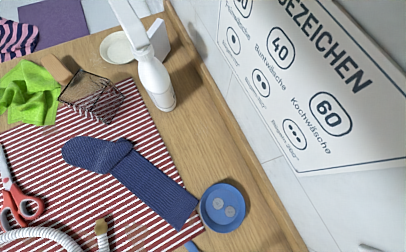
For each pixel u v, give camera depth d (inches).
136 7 38.53
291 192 10.58
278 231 13.71
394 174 4.61
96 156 15.25
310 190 8.59
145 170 14.91
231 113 14.77
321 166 6.93
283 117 7.97
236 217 13.81
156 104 15.81
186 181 14.86
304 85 6.05
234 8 8.07
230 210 13.96
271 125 9.28
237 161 15.43
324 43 4.79
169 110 16.51
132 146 15.21
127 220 13.82
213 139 16.06
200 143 15.93
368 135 4.69
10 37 32.53
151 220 13.83
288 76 6.60
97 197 14.34
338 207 7.18
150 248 13.22
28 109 16.41
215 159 15.47
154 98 14.47
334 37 4.48
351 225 6.90
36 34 32.74
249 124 12.36
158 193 14.34
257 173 13.46
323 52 4.92
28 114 16.53
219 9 9.41
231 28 9.05
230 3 8.21
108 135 16.03
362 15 3.87
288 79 6.67
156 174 14.81
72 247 12.71
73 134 16.04
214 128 16.40
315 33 4.91
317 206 8.58
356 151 5.22
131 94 17.40
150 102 17.21
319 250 10.26
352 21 4.01
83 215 13.90
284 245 13.41
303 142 7.37
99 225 12.94
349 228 7.08
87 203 14.19
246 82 9.93
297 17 5.23
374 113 4.33
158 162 15.28
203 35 13.69
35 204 14.13
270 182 13.02
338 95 5.03
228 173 15.09
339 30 4.30
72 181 14.72
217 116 16.79
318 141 6.52
